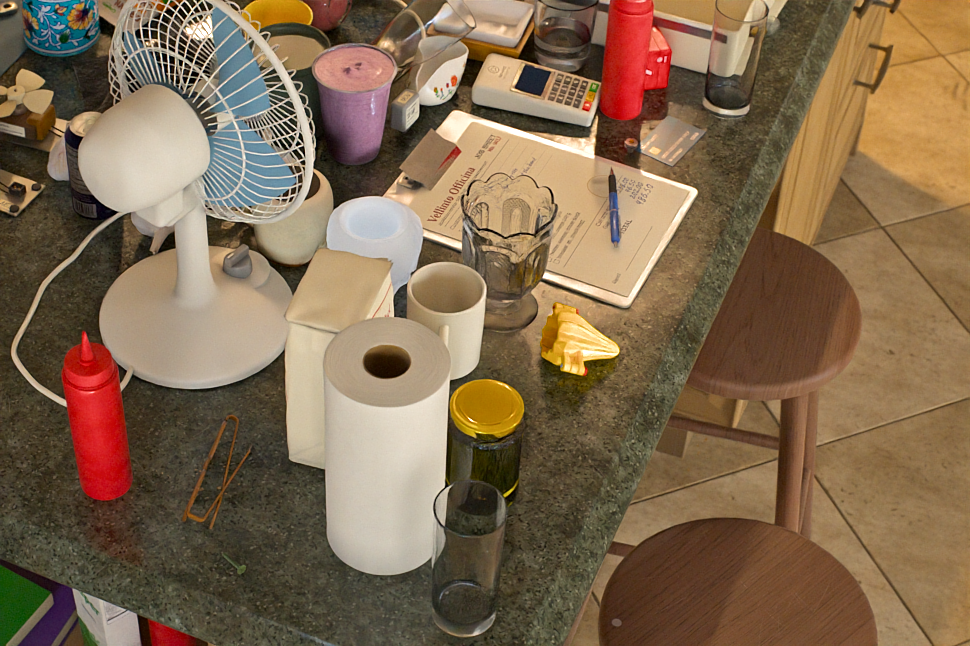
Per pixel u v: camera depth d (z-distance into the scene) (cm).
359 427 157.6
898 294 339.0
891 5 306.9
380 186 212.2
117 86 219.6
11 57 227.1
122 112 169.3
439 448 163.2
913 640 280.2
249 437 182.8
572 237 206.5
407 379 157.7
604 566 288.7
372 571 170.6
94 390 164.9
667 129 222.7
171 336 188.6
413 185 211.7
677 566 207.4
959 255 348.2
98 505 175.1
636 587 204.9
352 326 162.2
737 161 219.1
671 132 222.3
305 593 168.9
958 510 300.4
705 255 206.3
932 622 282.9
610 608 202.4
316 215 197.3
